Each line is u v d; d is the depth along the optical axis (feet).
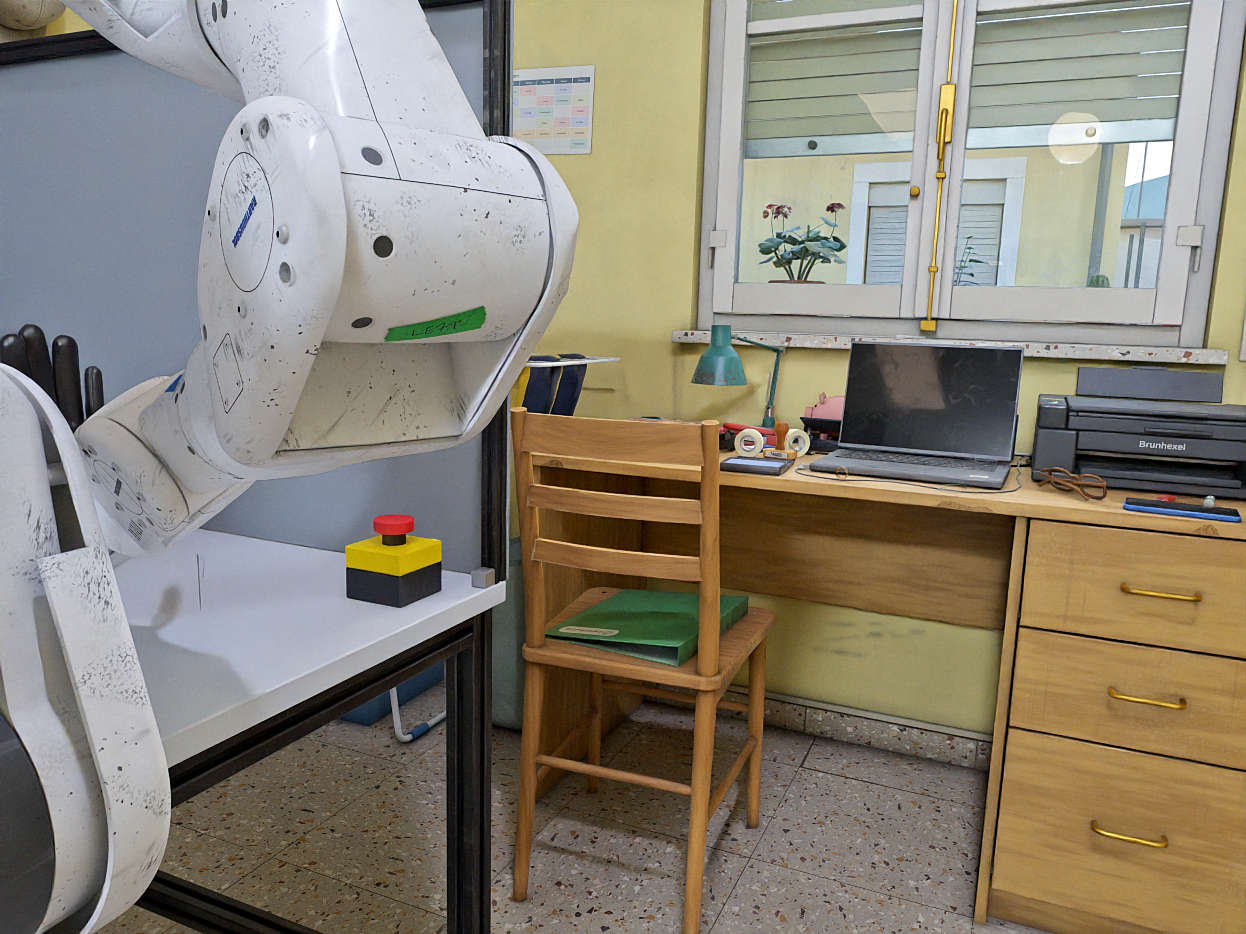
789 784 6.634
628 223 7.504
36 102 3.908
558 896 5.272
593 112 7.492
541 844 5.785
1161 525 4.449
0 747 1.157
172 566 3.292
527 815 5.172
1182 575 4.433
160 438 1.691
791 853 5.770
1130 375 5.953
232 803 6.148
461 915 3.387
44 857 1.175
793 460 5.702
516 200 1.202
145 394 1.824
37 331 2.976
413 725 7.392
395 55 1.206
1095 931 4.981
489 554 3.200
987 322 6.646
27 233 4.049
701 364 6.423
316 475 3.547
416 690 7.928
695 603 5.691
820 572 7.008
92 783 1.239
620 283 7.606
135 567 3.265
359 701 2.627
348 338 1.166
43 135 3.919
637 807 6.256
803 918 5.142
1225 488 4.939
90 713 1.215
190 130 3.568
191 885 4.123
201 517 2.059
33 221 4.022
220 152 1.133
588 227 7.652
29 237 4.047
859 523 6.834
